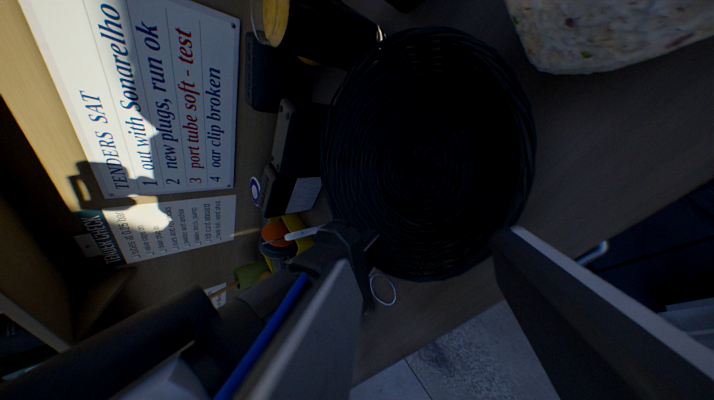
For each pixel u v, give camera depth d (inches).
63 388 3.96
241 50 16.19
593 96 6.43
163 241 23.73
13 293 12.97
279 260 23.18
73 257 19.59
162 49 13.67
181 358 5.48
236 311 6.00
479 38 8.23
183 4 12.91
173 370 4.76
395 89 9.88
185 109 16.47
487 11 7.91
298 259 8.33
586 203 6.92
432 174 10.38
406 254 10.55
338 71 14.06
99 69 12.80
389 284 14.01
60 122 13.58
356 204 12.88
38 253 16.34
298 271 8.40
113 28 12.08
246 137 21.00
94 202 17.58
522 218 8.22
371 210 12.80
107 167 16.22
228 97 17.53
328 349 2.17
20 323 14.01
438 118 9.65
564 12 4.07
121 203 18.76
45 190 15.39
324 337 2.15
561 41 4.52
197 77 15.58
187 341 5.47
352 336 2.75
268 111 15.29
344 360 2.42
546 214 7.68
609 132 6.33
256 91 14.16
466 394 49.51
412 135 10.75
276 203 16.03
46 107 12.86
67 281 19.65
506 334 41.03
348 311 2.81
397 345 14.45
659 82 5.59
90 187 16.74
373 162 12.80
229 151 20.66
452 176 9.72
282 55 13.96
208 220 25.22
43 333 15.47
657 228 21.82
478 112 8.05
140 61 13.50
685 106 5.38
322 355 2.05
